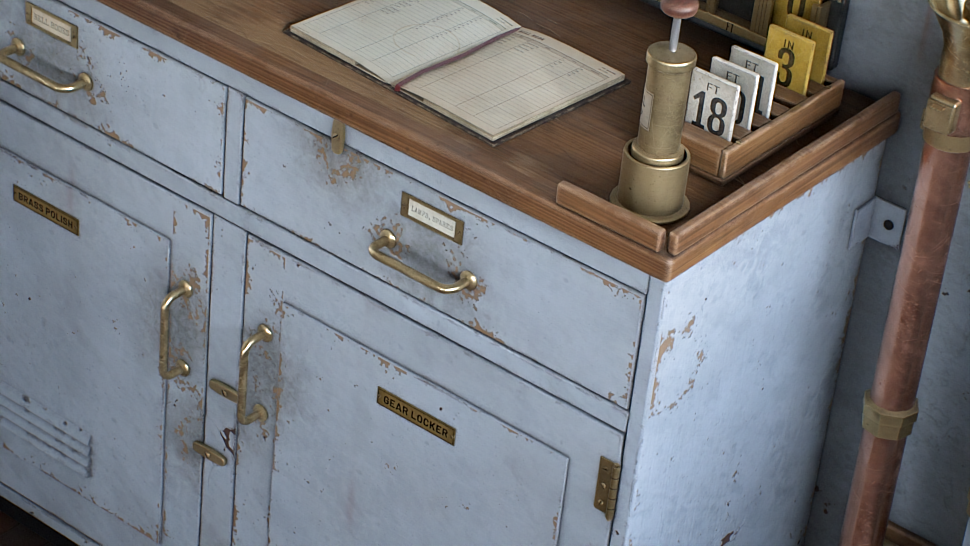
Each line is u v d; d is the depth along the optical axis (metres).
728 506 2.798
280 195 2.755
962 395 2.806
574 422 2.599
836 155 2.619
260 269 2.823
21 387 3.193
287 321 2.820
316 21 2.733
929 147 2.543
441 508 2.774
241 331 2.887
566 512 2.657
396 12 2.768
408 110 2.608
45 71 2.931
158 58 2.797
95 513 3.202
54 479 3.230
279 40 2.709
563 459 2.624
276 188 2.755
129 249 2.951
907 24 2.670
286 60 2.673
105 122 2.897
